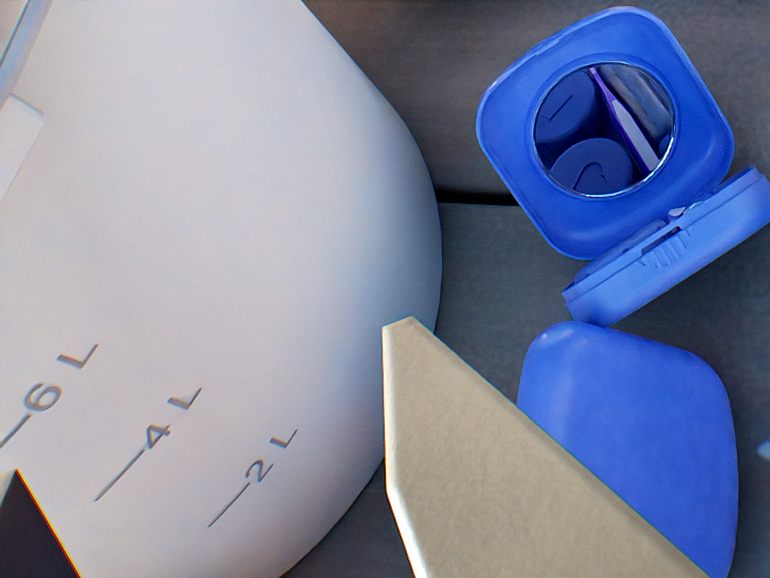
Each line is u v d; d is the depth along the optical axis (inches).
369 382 19.14
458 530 2.33
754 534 17.89
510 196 21.34
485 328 20.34
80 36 13.90
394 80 22.70
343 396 18.71
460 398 2.70
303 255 17.45
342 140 18.59
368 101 20.18
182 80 15.32
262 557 19.11
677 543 16.47
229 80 16.17
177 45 15.31
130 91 14.55
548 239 19.54
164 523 17.19
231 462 17.39
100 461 15.72
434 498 2.43
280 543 19.16
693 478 16.92
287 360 17.51
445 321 20.61
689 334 19.25
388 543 19.53
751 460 18.28
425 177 21.31
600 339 16.82
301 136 17.52
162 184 15.06
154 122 14.88
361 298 18.69
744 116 20.30
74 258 14.21
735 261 19.45
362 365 18.92
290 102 17.43
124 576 17.55
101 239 14.44
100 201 14.33
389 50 22.98
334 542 19.81
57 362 14.52
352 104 19.35
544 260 20.46
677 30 21.27
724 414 17.54
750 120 20.24
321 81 18.50
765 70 20.49
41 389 14.53
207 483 17.27
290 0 18.88
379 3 23.45
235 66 16.34
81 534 16.34
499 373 19.98
